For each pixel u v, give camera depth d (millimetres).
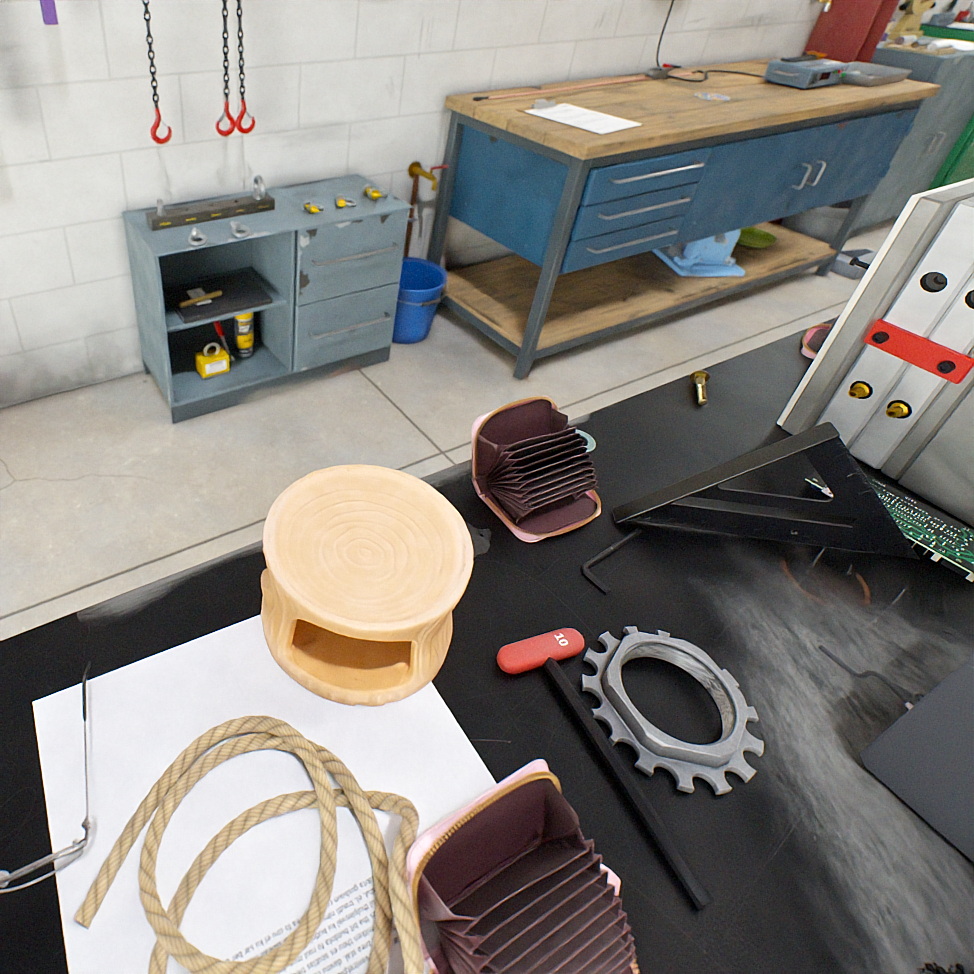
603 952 365
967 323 640
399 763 481
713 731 504
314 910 401
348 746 490
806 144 2406
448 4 2172
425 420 2202
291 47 2007
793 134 2332
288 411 2228
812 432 585
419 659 506
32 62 1714
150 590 598
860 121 2494
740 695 503
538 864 391
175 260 2190
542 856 401
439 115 2393
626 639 540
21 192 1873
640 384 2389
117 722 502
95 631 564
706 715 514
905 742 451
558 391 2346
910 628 580
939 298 654
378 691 506
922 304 667
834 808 462
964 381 653
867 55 3074
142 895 401
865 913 414
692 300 2661
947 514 691
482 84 2408
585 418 811
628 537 652
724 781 468
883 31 3001
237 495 1910
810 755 491
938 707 427
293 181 2261
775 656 556
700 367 2485
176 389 2182
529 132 2040
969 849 432
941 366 657
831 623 582
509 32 2341
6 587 1643
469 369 2448
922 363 673
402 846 386
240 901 413
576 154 1907
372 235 2095
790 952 398
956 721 420
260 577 612
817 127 2385
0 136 1772
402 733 499
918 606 598
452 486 712
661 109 2228
